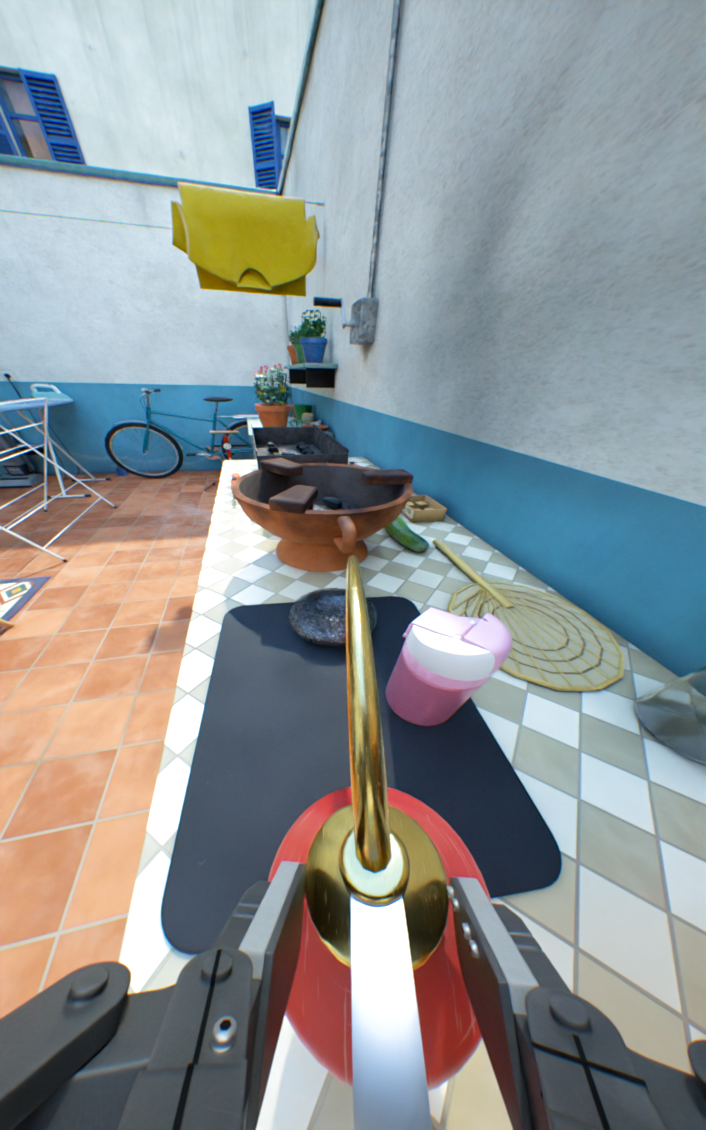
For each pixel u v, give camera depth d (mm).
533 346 473
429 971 81
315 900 83
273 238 1311
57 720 965
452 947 86
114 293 2305
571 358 421
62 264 2155
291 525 411
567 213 398
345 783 254
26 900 638
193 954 178
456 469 702
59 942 592
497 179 488
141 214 2061
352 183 995
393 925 68
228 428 2905
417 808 125
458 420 669
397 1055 53
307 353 1474
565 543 472
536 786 258
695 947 186
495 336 539
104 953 583
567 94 378
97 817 759
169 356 2640
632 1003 169
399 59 674
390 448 1026
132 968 175
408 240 746
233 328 2583
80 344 2478
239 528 673
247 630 403
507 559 584
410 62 642
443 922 78
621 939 188
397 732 292
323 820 118
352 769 78
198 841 221
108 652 1202
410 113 666
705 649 333
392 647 383
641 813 244
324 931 78
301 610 384
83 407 2792
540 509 505
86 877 669
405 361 846
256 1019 52
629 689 342
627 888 207
